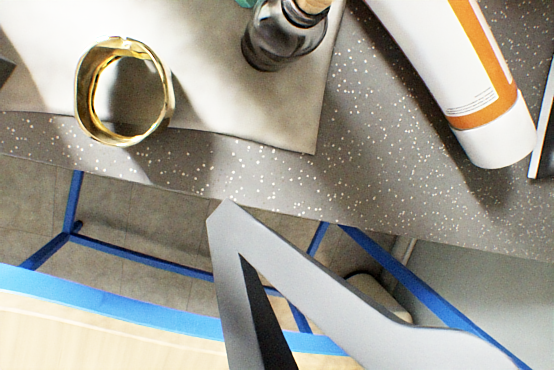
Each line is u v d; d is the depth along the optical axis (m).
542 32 0.228
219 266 0.069
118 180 1.045
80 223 1.031
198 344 0.207
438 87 0.185
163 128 0.165
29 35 0.153
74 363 0.183
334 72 0.202
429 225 0.262
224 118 0.194
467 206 0.268
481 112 0.180
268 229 0.066
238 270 0.065
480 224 0.280
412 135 0.230
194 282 1.235
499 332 0.801
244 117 0.197
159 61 0.140
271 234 0.064
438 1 0.144
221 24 0.176
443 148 0.241
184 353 0.199
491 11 0.212
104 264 1.126
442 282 1.068
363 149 0.224
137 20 0.164
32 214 1.004
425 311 1.110
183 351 0.198
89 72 0.147
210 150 0.200
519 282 0.781
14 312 0.163
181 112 0.187
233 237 0.071
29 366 0.176
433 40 0.160
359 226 0.244
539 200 0.293
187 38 0.174
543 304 0.714
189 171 0.201
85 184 1.021
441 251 1.115
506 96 0.171
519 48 0.228
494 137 0.188
